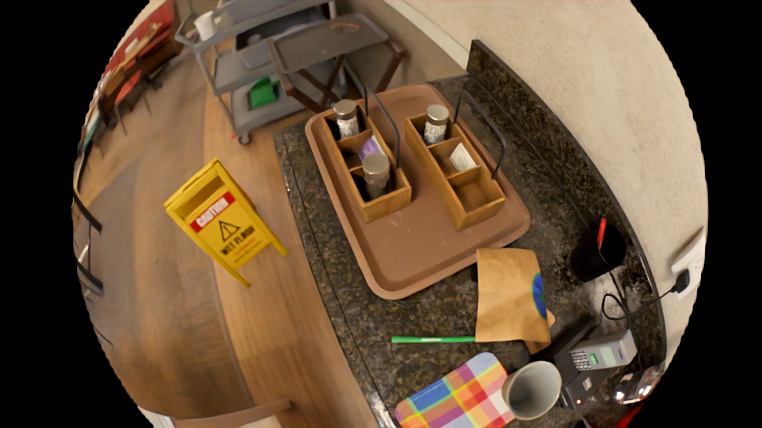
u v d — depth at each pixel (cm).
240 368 116.0
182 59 250.8
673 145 23.7
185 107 202.4
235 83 131.3
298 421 105.6
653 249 33.8
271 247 145.2
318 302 133.0
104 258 137.2
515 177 54.8
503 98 61.2
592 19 28.7
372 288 43.9
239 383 112.3
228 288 134.8
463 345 41.4
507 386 32.4
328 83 135.7
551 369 32.1
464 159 52.3
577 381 33.1
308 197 53.2
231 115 161.6
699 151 15.5
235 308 130.2
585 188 47.1
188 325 123.8
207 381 110.4
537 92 52.2
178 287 133.3
